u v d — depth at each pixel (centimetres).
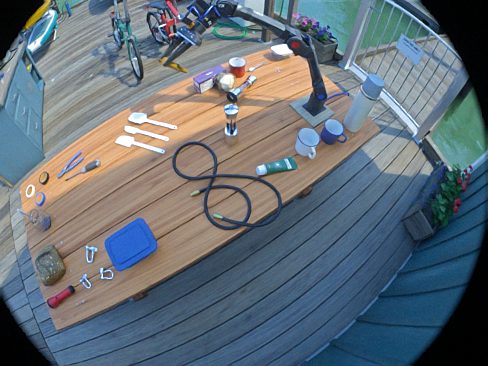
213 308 134.2
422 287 88.2
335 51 228.6
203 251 77.5
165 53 71.8
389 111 210.2
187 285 140.6
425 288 84.3
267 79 113.8
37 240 75.5
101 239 78.0
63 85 234.0
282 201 85.3
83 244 76.8
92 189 87.0
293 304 134.6
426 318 61.5
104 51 261.2
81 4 421.0
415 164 181.1
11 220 152.6
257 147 95.3
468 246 71.9
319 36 216.0
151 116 103.0
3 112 112.2
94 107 209.8
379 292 133.5
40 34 261.8
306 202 165.7
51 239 76.4
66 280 69.5
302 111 103.0
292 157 93.2
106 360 110.0
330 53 229.1
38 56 296.1
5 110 113.8
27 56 183.1
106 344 116.4
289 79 114.4
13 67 130.0
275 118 102.1
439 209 121.1
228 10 61.2
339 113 104.8
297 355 117.7
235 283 141.7
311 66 79.7
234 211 83.7
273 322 129.6
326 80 115.7
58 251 74.5
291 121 101.5
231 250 151.3
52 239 76.5
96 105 210.9
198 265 146.7
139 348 118.2
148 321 128.1
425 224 129.3
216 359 117.8
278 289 139.5
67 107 213.4
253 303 135.7
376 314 111.0
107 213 82.7
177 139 97.1
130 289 70.6
